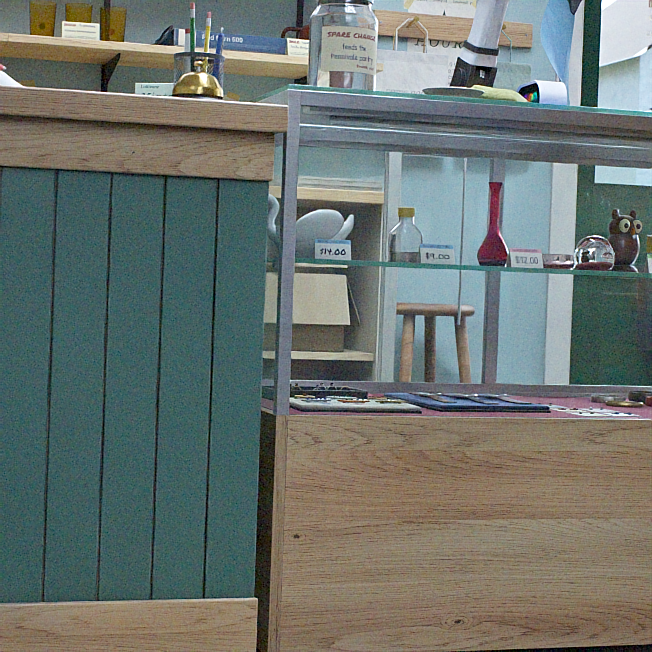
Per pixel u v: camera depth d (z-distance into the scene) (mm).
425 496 2442
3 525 2226
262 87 4274
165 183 2282
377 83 4302
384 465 2421
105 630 2262
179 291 2288
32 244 2224
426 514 2444
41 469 2239
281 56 3977
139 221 2267
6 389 2221
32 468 2235
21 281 2222
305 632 2394
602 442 2527
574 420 2511
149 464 2284
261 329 2326
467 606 2469
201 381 2302
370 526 2418
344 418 2399
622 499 2541
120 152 2244
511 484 2484
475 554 2470
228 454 2318
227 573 2324
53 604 2239
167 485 2293
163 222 2290
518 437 2484
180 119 2243
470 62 3286
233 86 4250
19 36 3787
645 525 2555
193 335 2296
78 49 3873
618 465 2537
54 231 2244
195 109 2249
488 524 2475
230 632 2316
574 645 2526
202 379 2302
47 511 2244
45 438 2240
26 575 2238
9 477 2226
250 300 2319
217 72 2502
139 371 2275
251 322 2321
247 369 2322
